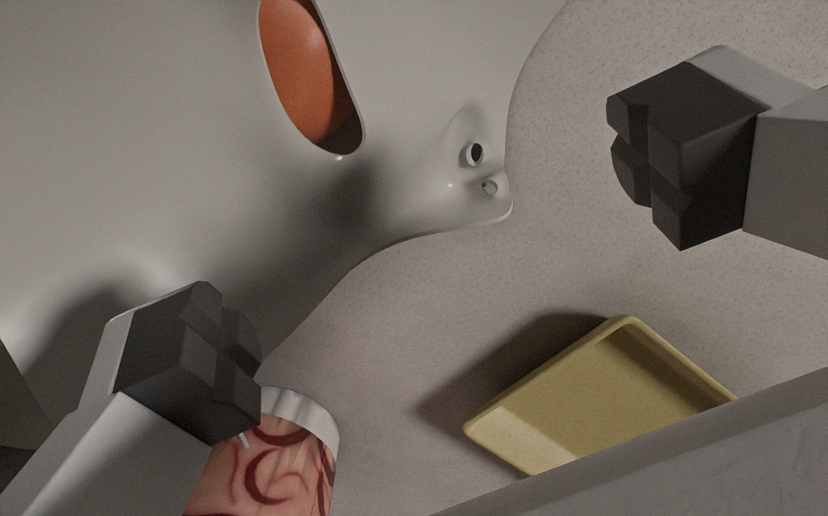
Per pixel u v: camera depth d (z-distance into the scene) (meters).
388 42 0.123
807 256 0.163
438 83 0.133
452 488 0.262
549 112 0.149
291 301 0.132
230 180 0.123
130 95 0.106
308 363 0.223
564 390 0.205
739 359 0.190
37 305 0.106
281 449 0.206
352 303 0.201
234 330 0.078
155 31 0.102
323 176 0.120
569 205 0.165
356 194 0.128
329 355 0.219
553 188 0.162
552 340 0.197
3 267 0.102
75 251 0.110
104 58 0.099
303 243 0.131
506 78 0.142
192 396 0.065
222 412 0.069
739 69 0.059
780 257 0.165
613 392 0.202
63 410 0.107
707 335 0.186
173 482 0.067
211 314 0.073
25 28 0.088
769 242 0.162
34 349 0.105
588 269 0.177
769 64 0.134
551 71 0.143
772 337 0.183
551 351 0.201
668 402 0.201
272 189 0.125
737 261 0.168
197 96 0.114
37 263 0.105
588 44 0.137
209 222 0.124
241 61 0.113
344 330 0.209
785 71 0.135
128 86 0.105
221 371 0.071
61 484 0.055
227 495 0.183
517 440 0.215
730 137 0.055
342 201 0.128
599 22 0.134
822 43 0.130
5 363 0.222
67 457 0.056
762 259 0.166
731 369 0.194
